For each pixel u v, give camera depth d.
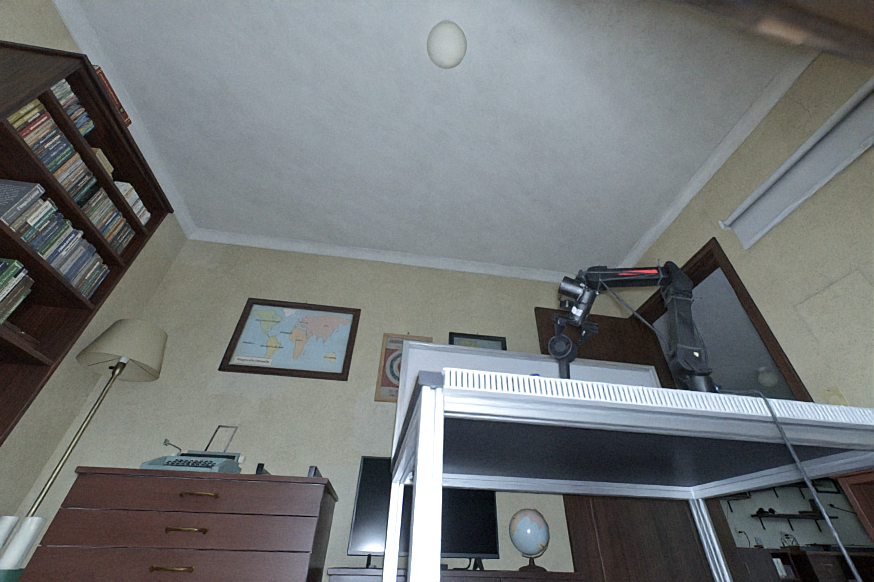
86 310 1.671
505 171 2.422
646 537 1.971
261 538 1.384
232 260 2.835
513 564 1.960
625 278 1.164
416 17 1.747
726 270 2.149
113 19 1.775
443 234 2.894
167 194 2.563
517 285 3.154
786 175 1.856
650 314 2.833
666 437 1.063
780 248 1.863
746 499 5.206
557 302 3.112
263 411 2.217
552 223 2.782
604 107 2.074
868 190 1.529
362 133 2.225
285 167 2.427
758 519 5.067
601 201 2.606
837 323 1.585
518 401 0.806
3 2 1.479
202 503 1.418
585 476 1.540
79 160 1.562
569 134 2.207
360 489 1.856
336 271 2.933
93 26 1.800
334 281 2.872
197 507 1.408
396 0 1.696
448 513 1.855
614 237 2.888
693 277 2.463
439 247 3.014
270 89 2.026
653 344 2.843
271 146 2.305
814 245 1.709
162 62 1.926
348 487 2.050
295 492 1.489
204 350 2.381
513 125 2.168
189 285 2.646
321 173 2.459
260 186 2.553
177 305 2.539
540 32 1.788
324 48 1.860
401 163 2.387
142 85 2.021
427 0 1.694
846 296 1.564
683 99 2.031
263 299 2.640
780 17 0.229
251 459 2.056
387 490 1.872
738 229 2.093
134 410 2.108
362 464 1.925
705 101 2.037
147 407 2.128
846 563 4.874
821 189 1.706
